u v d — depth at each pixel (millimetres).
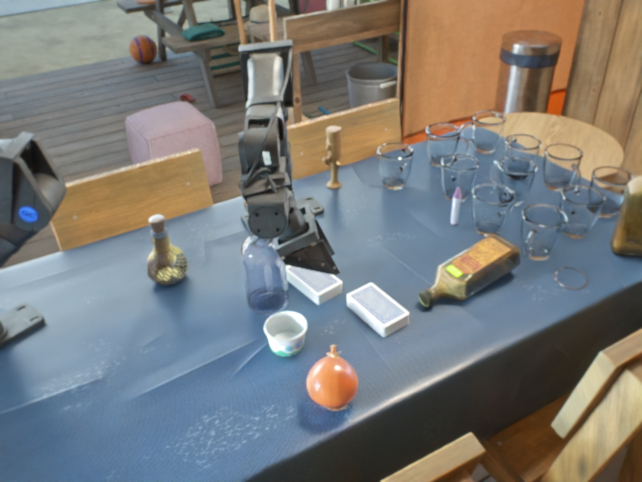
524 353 1090
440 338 1078
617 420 959
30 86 4368
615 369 897
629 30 2593
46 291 1220
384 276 1228
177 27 4027
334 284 1173
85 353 1074
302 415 947
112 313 1160
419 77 2865
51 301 1194
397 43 4945
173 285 1224
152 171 1455
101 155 3429
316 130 1628
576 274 1215
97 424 947
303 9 3889
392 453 1025
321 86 4201
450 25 2804
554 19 3129
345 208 1445
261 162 910
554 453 1235
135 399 985
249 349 1071
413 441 1041
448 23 2793
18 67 4735
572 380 1260
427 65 2862
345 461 961
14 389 1010
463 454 772
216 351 1069
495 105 3053
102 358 1063
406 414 986
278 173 919
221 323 1128
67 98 4157
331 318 1130
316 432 918
